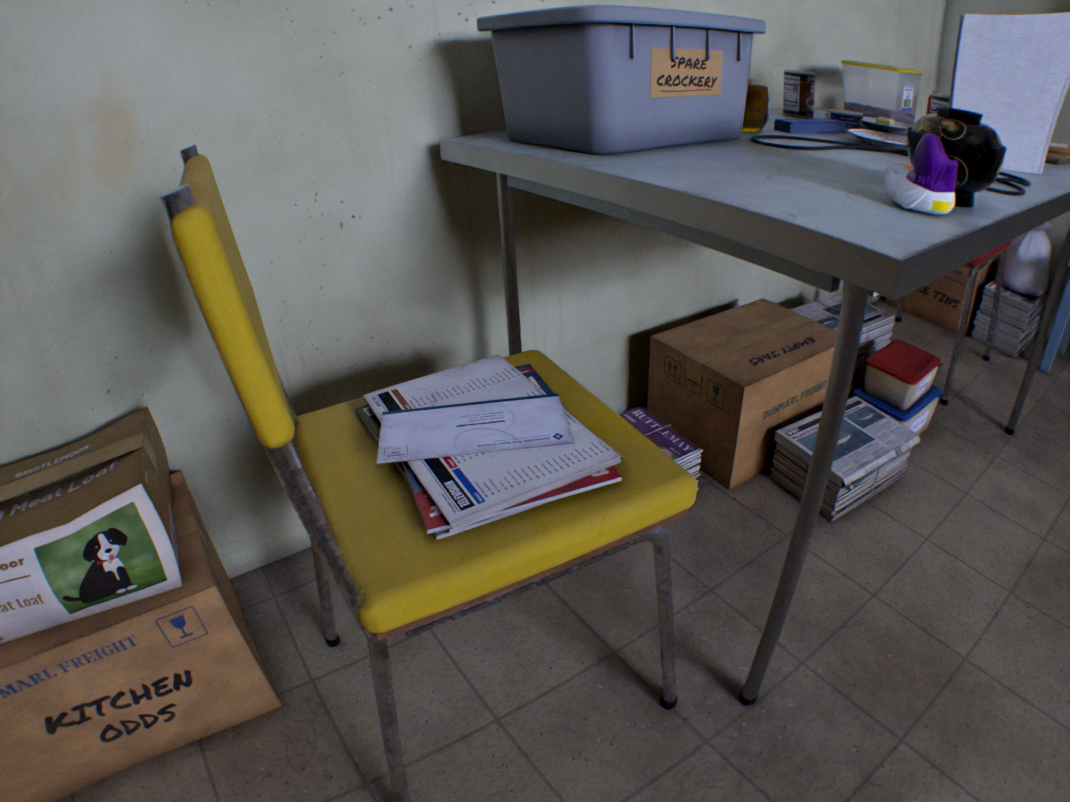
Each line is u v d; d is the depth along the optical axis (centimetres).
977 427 148.8
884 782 73.4
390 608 56.0
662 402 149.3
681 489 68.3
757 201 58.7
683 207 62.6
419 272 116.7
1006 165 87.8
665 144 85.6
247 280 63.0
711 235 69.3
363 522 65.1
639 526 67.0
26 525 66.0
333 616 102.3
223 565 117.2
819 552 117.8
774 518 127.7
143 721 78.5
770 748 82.6
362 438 78.6
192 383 100.3
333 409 85.0
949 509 123.1
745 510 130.7
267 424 43.8
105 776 77.7
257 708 90.6
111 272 85.1
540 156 82.3
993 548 110.5
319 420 82.7
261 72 85.8
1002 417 151.6
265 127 90.1
